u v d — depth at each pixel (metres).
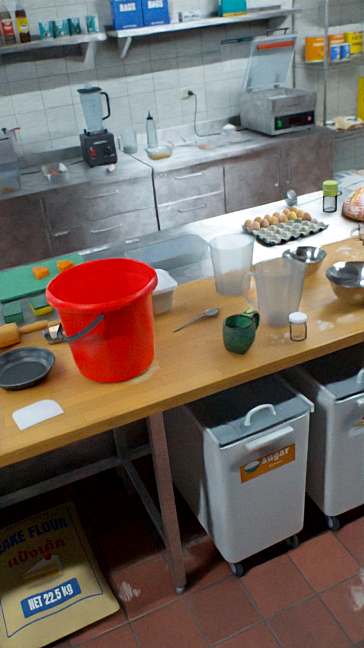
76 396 1.618
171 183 3.813
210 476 1.833
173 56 4.130
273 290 2.056
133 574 2.094
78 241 3.725
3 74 3.746
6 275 2.369
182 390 1.593
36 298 2.115
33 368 1.756
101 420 1.516
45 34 3.550
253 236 2.514
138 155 4.012
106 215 3.727
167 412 2.062
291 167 4.128
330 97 4.775
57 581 1.942
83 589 1.931
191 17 3.854
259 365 1.661
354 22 4.578
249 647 1.819
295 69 4.546
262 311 1.932
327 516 2.158
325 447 1.952
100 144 3.794
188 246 2.488
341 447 1.934
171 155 3.919
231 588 2.006
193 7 4.043
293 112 4.052
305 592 1.965
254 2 4.198
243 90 4.448
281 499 1.927
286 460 1.844
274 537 2.004
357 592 1.945
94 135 3.783
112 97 4.081
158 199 3.824
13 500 2.198
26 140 3.973
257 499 1.870
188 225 2.711
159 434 1.653
